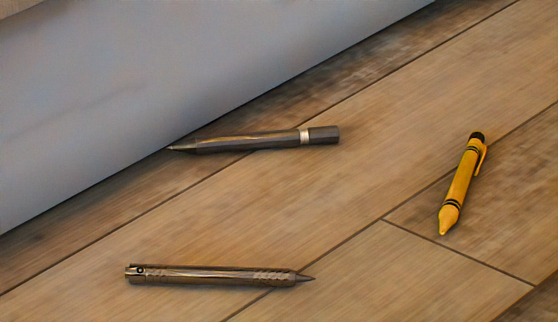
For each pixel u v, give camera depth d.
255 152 1.247
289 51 1.329
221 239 1.143
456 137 1.264
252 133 1.243
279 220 1.164
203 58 1.249
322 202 1.184
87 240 1.144
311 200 1.187
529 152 1.243
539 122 1.283
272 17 1.297
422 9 1.461
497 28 1.427
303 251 1.130
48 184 1.164
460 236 1.144
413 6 1.445
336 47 1.377
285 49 1.324
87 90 1.163
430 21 1.440
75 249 1.134
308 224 1.159
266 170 1.224
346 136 1.267
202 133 1.272
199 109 1.265
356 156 1.240
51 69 1.129
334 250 1.131
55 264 1.120
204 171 1.223
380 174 1.217
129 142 1.216
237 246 1.136
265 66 1.311
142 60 1.197
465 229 1.152
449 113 1.297
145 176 1.217
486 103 1.310
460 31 1.423
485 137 1.263
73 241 1.143
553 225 1.156
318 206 1.180
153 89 1.217
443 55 1.384
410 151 1.246
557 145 1.252
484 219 1.163
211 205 1.182
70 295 1.087
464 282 1.096
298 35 1.331
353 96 1.322
